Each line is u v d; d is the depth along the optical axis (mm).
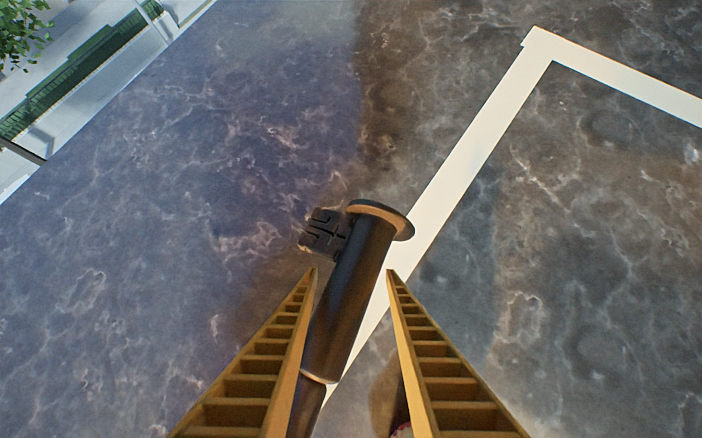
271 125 363
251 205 335
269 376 88
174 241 329
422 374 96
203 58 400
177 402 283
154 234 333
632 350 272
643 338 274
